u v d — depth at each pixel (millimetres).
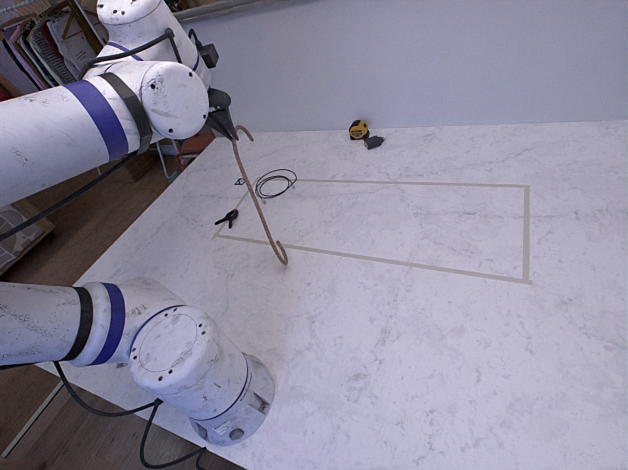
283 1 1190
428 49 1169
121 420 1611
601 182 954
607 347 666
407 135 1368
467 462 597
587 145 1070
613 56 1002
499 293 801
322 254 1031
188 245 1228
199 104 473
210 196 1422
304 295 941
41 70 2627
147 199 3032
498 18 1036
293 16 1253
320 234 1094
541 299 765
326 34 1257
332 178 1292
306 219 1164
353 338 815
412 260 931
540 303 760
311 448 674
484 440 613
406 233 1005
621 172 960
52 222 3184
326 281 955
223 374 615
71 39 2431
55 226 2927
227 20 1357
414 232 999
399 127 1424
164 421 789
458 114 1294
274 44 1359
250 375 712
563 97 1126
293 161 1450
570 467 559
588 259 804
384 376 735
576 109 1137
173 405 602
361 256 986
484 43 1096
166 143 3475
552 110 1166
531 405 631
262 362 802
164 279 1133
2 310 497
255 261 1083
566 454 571
